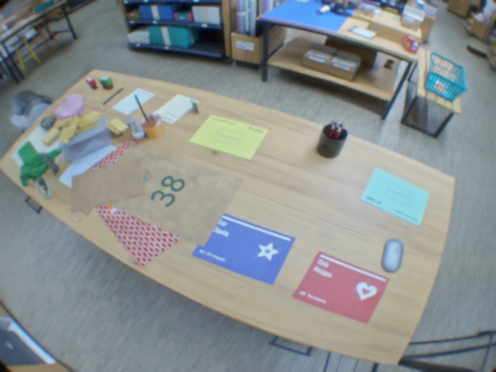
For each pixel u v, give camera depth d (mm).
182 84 2367
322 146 810
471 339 1166
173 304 1421
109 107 985
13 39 3208
